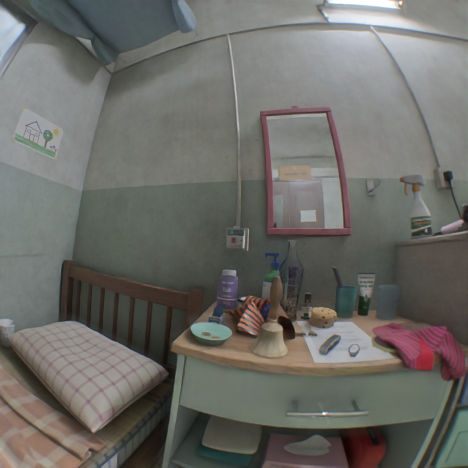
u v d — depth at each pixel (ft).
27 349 1.626
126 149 3.637
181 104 3.291
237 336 1.313
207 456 0.973
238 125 2.691
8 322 2.119
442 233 0.894
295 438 0.898
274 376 0.891
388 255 1.499
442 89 1.081
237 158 2.594
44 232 3.170
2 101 2.323
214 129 2.898
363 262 1.652
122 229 3.277
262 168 2.460
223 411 0.945
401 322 0.915
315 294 1.853
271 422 0.781
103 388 1.282
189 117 3.153
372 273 1.425
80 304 3.392
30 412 0.974
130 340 2.565
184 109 3.236
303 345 1.050
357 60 1.943
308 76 2.337
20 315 2.577
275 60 2.636
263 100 2.621
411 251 1.139
